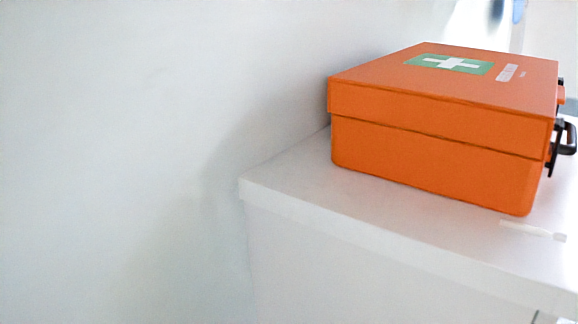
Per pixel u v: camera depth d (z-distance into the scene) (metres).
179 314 0.421
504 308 0.307
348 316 0.434
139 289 0.365
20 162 0.246
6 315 0.252
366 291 0.402
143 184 0.345
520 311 0.299
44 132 0.257
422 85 0.392
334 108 0.440
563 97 0.404
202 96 0.380
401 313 0.383
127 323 0.360
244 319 0.535
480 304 0.321
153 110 0.336
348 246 0.394
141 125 0.329
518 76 0.438
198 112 0.380
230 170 0.440
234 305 0.507
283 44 0.464
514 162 0.337
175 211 0.385
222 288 0.477
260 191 0.437
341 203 0.395
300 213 0.411
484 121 0.342
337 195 0.410
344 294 0.424
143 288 0.369
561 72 2.943
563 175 0.431
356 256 0.392
